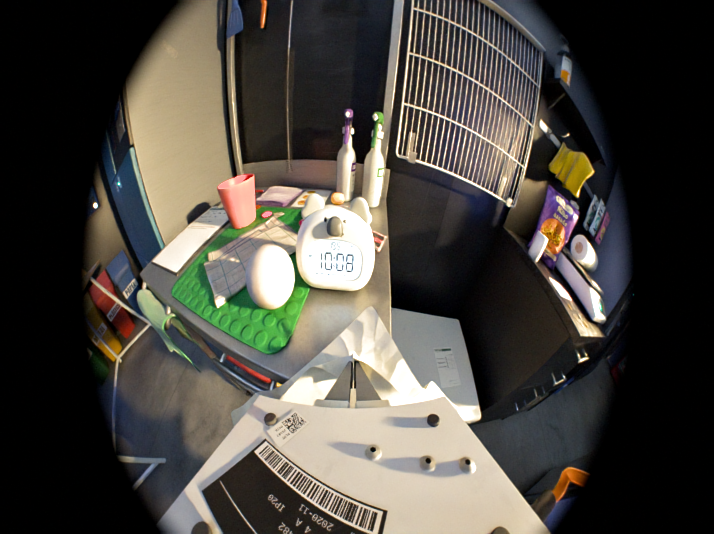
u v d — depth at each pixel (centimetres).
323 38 29.3
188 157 30.6
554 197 26.7
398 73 33.8
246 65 31.9
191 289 19.1
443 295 77.7
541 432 50.4
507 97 25.1
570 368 27.1
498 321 48.9
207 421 53.5
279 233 32.3
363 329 15.6
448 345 61.4
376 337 15.2
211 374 71.6
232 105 37.4
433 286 75.6
